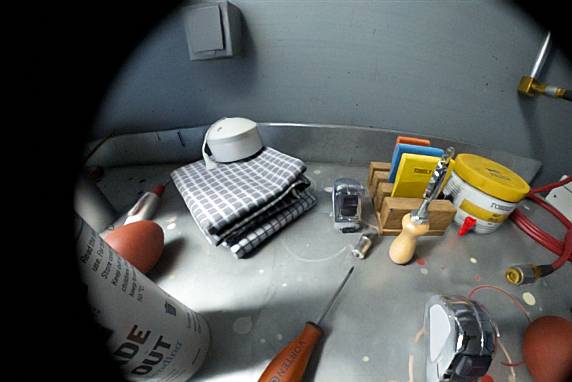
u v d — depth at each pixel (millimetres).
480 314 107
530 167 415
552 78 269
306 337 119
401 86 309
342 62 276
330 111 337
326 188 307
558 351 87
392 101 329
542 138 379
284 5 203
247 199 174
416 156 186
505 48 244
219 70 258
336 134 344
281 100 313
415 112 345
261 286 165
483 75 286
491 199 214
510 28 217
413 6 212
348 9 216
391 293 174
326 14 220
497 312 160
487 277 195
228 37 195
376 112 343
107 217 183
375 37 248
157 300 77
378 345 136
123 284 57
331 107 332
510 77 283
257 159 229
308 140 348
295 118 341
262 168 218
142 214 193
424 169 194
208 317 134
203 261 175
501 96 313
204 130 306
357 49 262
